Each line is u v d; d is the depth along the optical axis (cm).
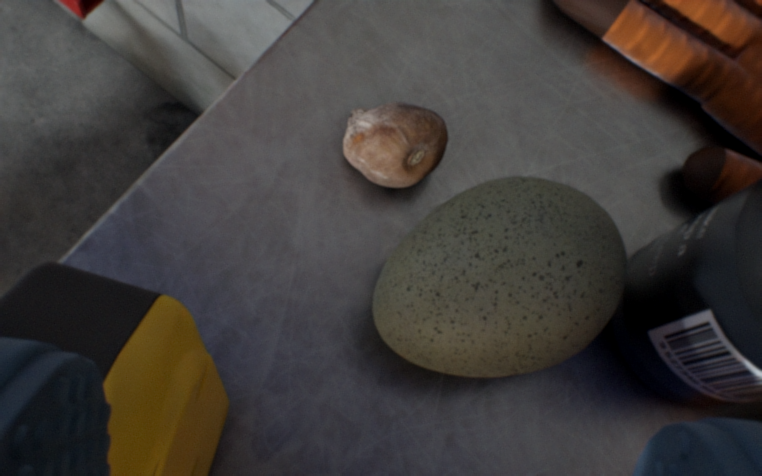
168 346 12.7
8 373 7.4
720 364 22.4
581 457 26.3
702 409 27.4
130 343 12.2
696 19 30.5
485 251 21.8
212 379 15.3
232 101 27.9
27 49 117.4
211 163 27.1
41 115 114.9
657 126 30.4
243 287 26.1
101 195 113.0
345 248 27.0
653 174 29.8
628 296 26.2
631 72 30.9
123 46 115.0
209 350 25.4
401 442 25.5
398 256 23.4
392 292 22.9
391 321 22.9
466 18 30.4
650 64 29.9
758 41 30.1
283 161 27.6
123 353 12.0
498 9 30.8
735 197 21.9
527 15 30.9
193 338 13.6
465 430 25.9
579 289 21.9
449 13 30.4
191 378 12.6
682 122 30.6
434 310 22.1
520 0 31.0
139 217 26.2
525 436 26.2
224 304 25.8
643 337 25.3
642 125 30.3
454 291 21.9
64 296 12.7
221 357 25.4
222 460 24.5
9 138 113.2
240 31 85.1
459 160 28.7
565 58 30.6
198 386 13.1
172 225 26.3
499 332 21.9
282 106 28.2
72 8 53.1
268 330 25.8
